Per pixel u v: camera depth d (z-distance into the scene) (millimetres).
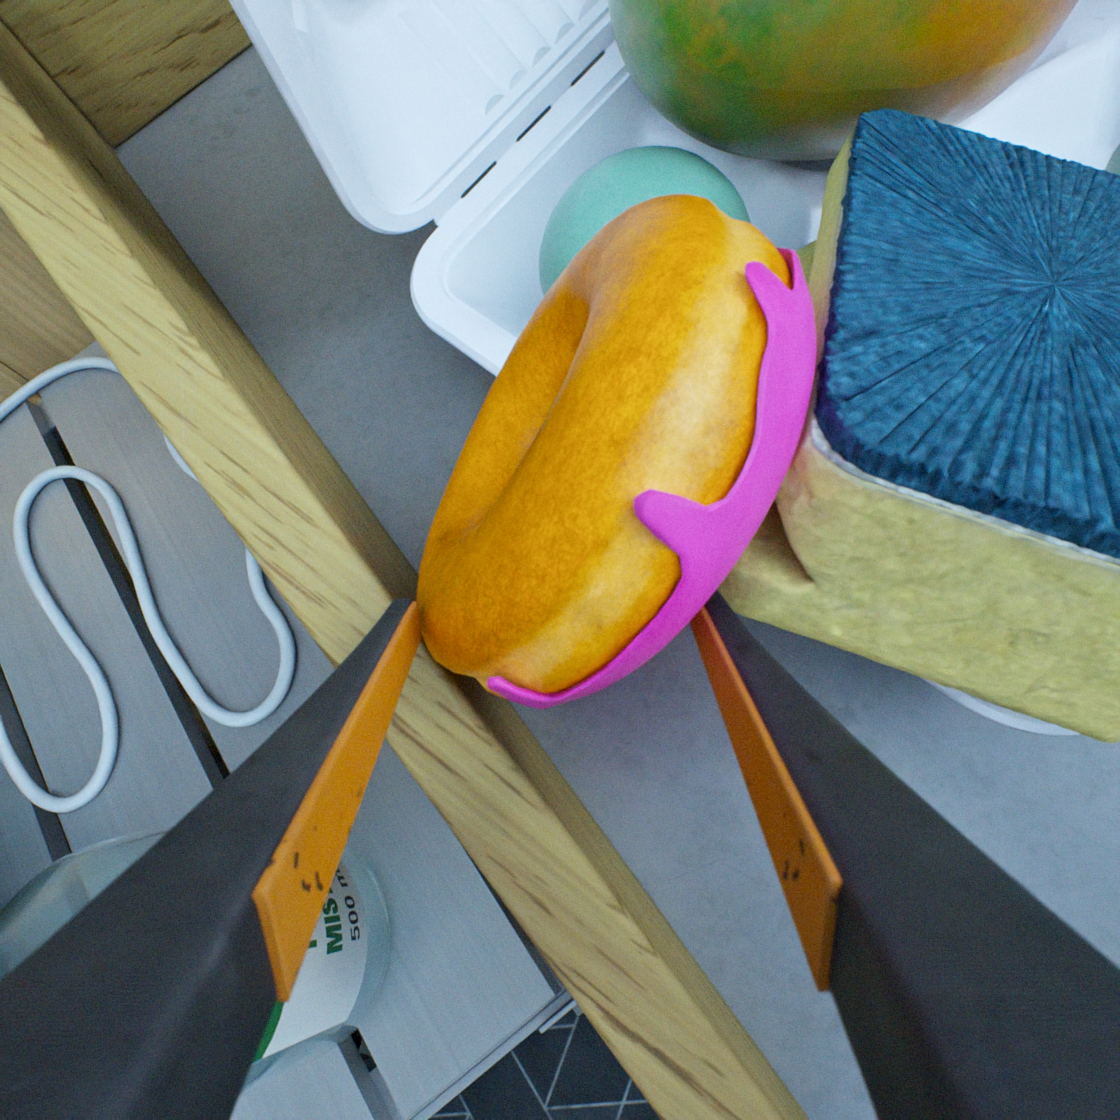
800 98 178
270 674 360
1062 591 113
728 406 102
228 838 75
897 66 173
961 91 188
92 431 442
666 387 101
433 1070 285
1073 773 181
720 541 105
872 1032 60
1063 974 55
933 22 167
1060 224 157
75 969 60
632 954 144
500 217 235
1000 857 178
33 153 179
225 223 319
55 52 316
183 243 321
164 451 424
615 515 102
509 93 230
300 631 364
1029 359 125
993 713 153
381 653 118
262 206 318
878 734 194
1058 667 125
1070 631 118
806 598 132
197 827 77
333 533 161
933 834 70
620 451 101
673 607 108
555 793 171
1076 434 115
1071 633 119
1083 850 175
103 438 438
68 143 214
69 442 443
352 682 108
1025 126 229
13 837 361
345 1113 287
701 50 171
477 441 172
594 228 183
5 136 180
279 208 315
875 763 82
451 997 293
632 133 251
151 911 66
